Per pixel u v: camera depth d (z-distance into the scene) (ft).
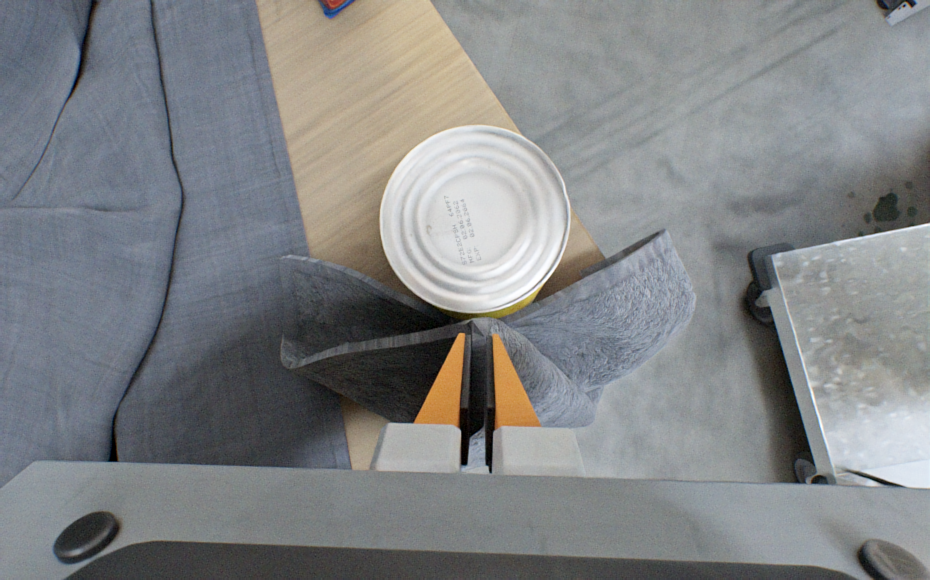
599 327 0.737
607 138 3.778
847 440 2.706
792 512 0.180
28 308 0.926
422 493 0.189
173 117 0.962
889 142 3.565
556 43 3.931
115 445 0.876
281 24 0.972
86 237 0.868
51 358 0.900
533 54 3.937
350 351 0.600
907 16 3.648
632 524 0.175
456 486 0.192
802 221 3.547
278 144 0.931
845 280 2.825
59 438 0.872
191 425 0.866
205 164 0.940
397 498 0.187
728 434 3.394
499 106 0.905
